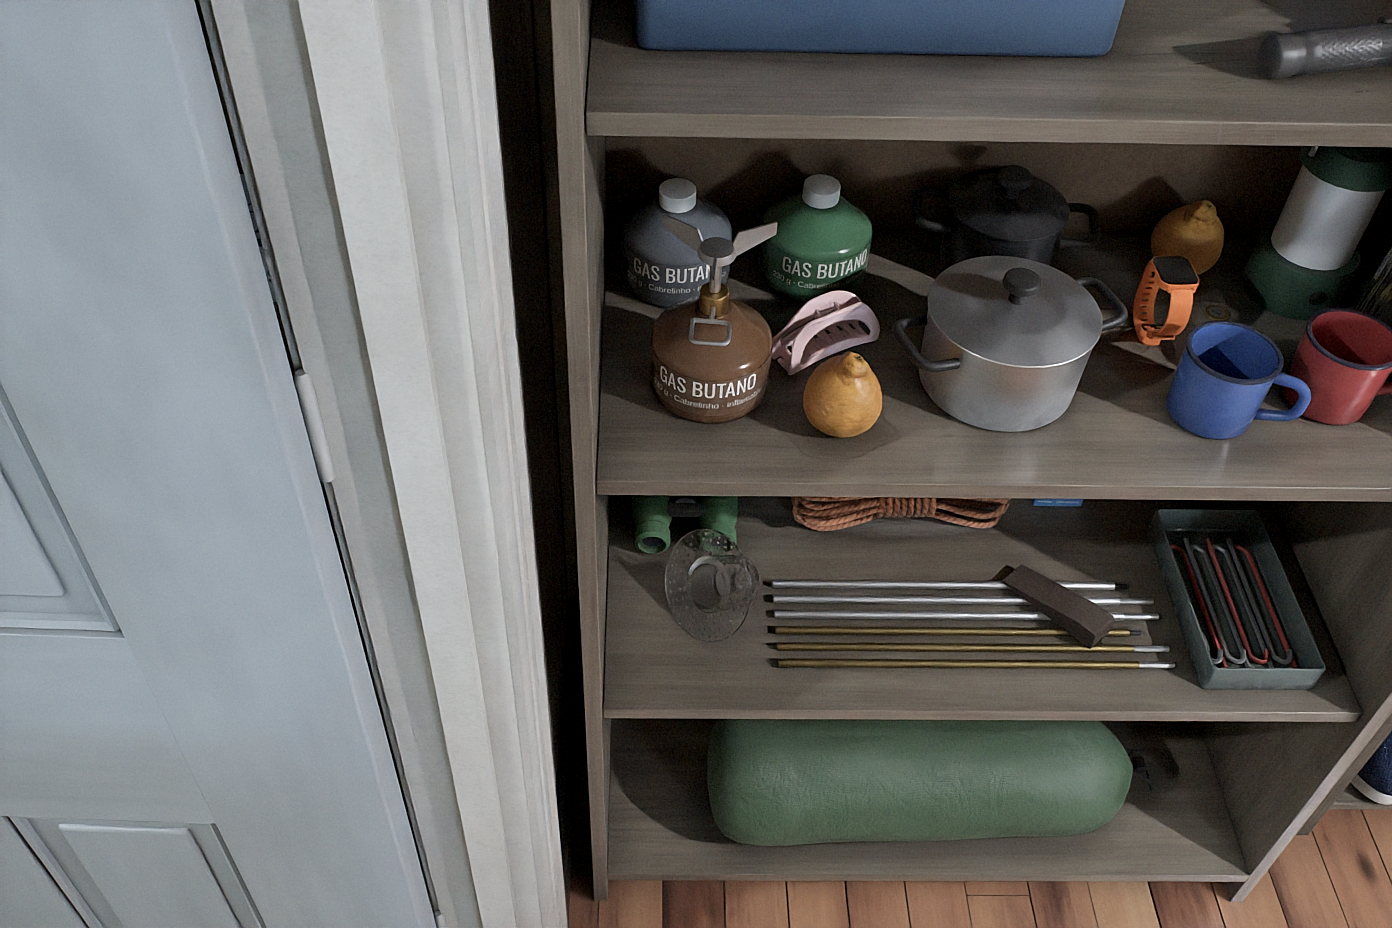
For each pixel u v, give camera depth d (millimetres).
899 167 1307
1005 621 1457
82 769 1071
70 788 1095
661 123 850
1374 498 1129
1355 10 966
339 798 1094
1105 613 1424
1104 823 1612
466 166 697
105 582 883
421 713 1079
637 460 1122
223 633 923
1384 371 1123
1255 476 1126
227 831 1143
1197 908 1687
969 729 1603
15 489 834
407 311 746
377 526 903
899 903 1682
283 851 1169
